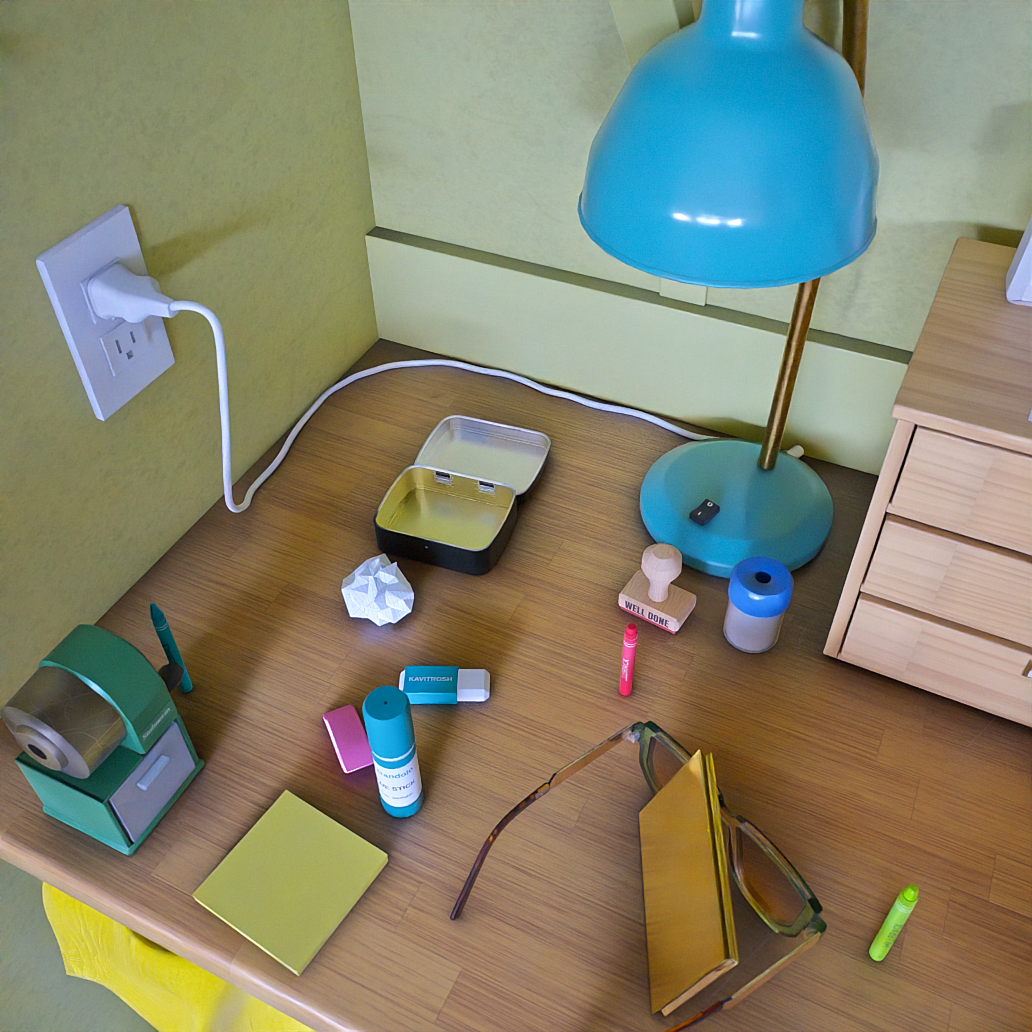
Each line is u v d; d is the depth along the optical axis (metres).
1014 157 0.623
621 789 0.603
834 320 0.748
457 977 0.527
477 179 0.807
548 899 0.556
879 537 0.640
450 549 0.717
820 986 0.521
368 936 0.543
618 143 0.496
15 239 0.554
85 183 0.586
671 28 0.531
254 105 0.697
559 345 0.855
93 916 0.648
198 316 0.709
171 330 0.688
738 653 0.674
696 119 0.464
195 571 0.737
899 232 0.685
